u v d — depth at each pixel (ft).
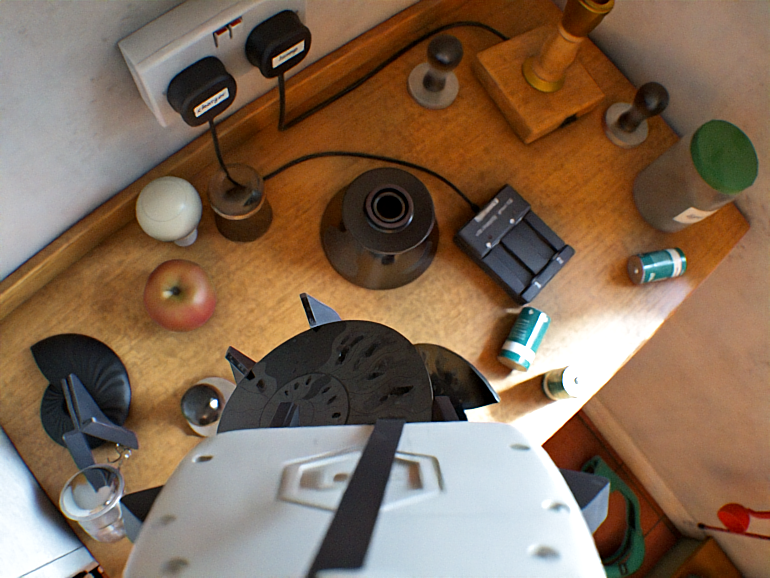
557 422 2.055
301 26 1.480
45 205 1.650
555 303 2.150
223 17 1.359
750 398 3.101
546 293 2.154
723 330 2.972
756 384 2.984
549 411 2.060
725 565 4.522
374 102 2.238
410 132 2.228
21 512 1.554
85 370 1.836
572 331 2.135
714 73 2.058
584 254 2.208
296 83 2.055
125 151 1.737
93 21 1.204
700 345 3.228
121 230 2.012
